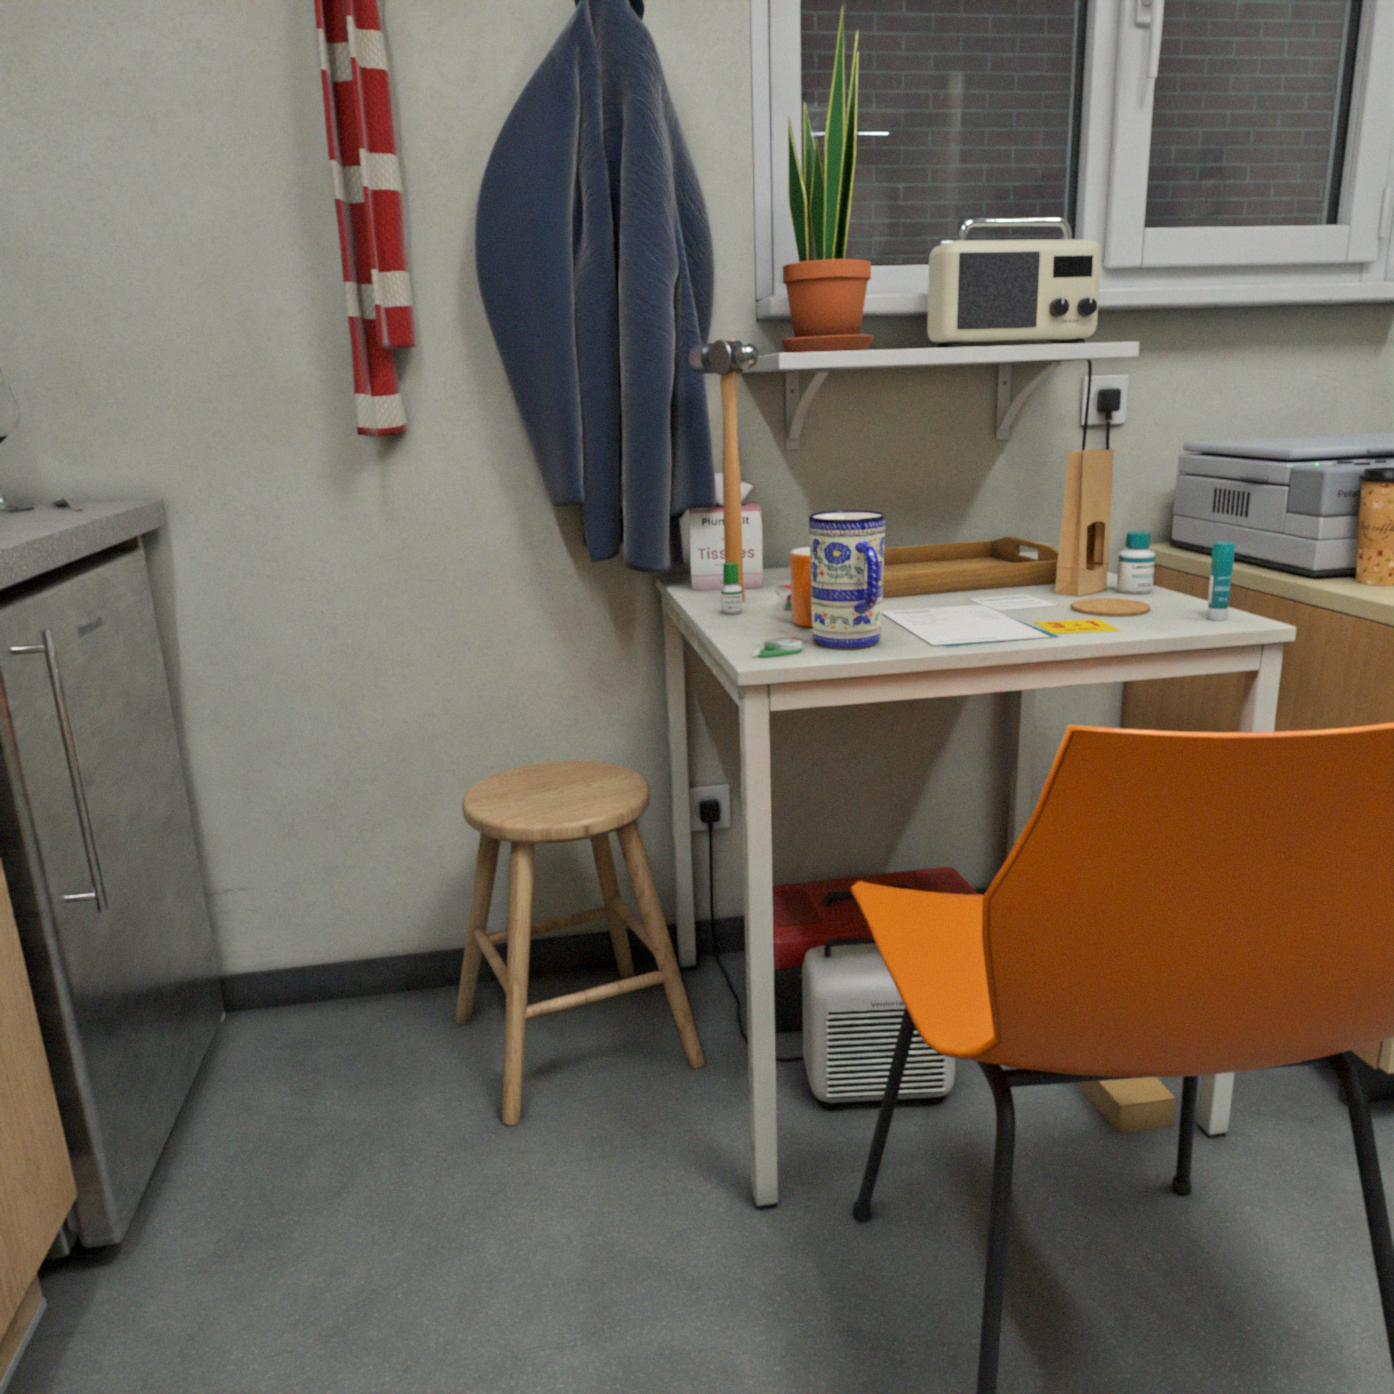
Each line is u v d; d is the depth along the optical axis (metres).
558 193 1.614
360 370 1.647
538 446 1.709
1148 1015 0.871
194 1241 1.428
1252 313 1.957
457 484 1.798
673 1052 1.796
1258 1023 0.879
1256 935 0.840
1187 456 1.903
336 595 1.812
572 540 1.855
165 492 1.725
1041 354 1.632
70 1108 1.310
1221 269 1.925
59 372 1.654
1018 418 1.933
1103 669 1.319
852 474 1.908
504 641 1.880
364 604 1.823
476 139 1.668
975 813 2.130
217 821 1.877
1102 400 1.920
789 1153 1.550
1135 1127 1.567
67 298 1.630
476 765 1.930
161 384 1.683
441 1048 1.830
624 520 1.697
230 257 1.653
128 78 1.570
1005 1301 1.289
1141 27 1.772
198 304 1.663
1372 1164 0.990
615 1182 1.506
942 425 1.913
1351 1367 1.188
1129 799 0.795
